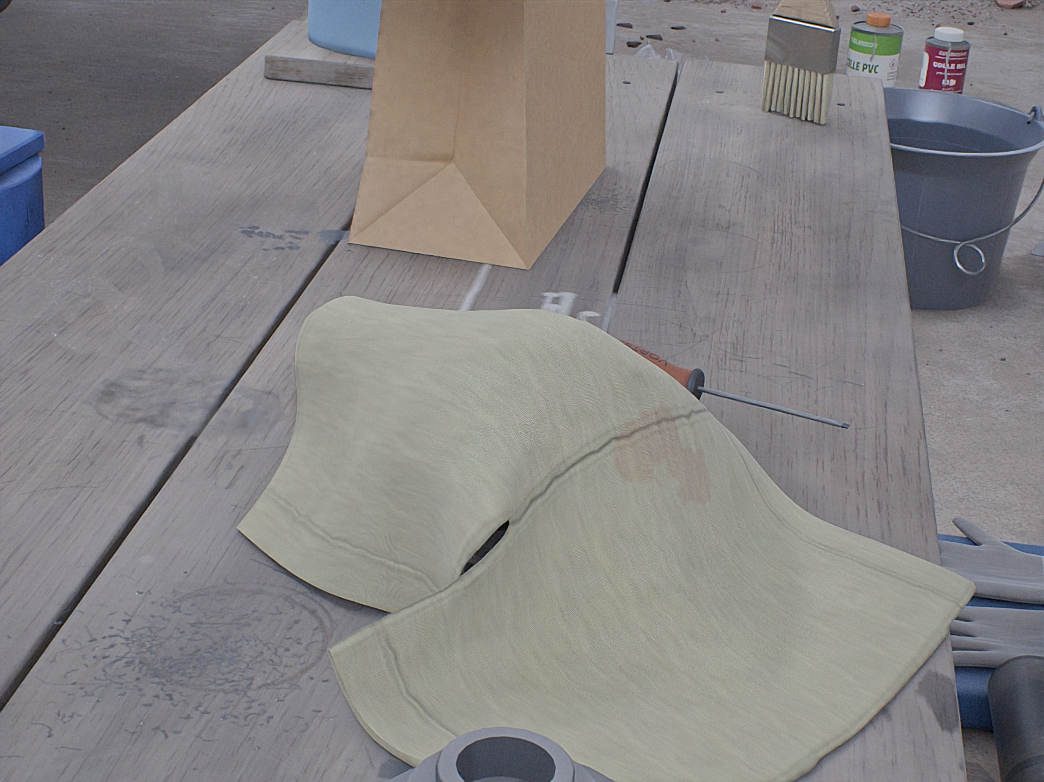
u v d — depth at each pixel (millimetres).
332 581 667
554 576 637
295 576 687
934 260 2378
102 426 791
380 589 658
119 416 801
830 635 665
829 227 1094
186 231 1018
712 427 707
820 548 724
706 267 1018
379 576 657
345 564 663
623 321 938
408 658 604
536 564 632
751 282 1001
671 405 675
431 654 609
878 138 1275
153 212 1043
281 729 598
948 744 614
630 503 648
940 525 1866
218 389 833
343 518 663
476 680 615
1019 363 2271
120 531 712
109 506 727
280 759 583
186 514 725
